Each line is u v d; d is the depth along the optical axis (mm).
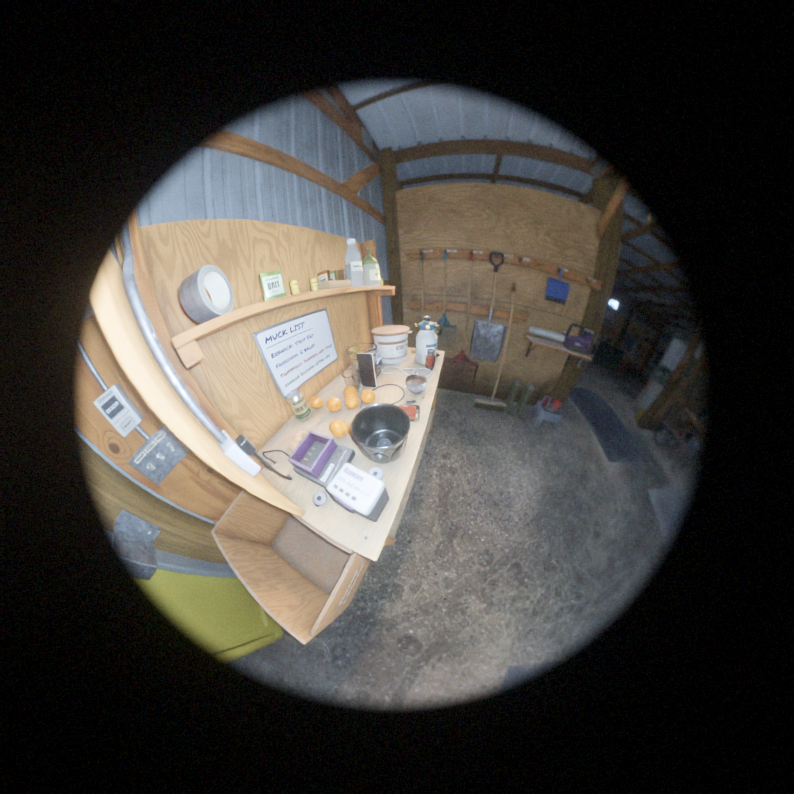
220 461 130
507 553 570
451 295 1352
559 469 923
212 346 256
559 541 481
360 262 564
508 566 498
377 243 1135
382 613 387
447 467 1198
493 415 1614
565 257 617
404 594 484
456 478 1107
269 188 222
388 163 568
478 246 949
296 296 302
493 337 1369
